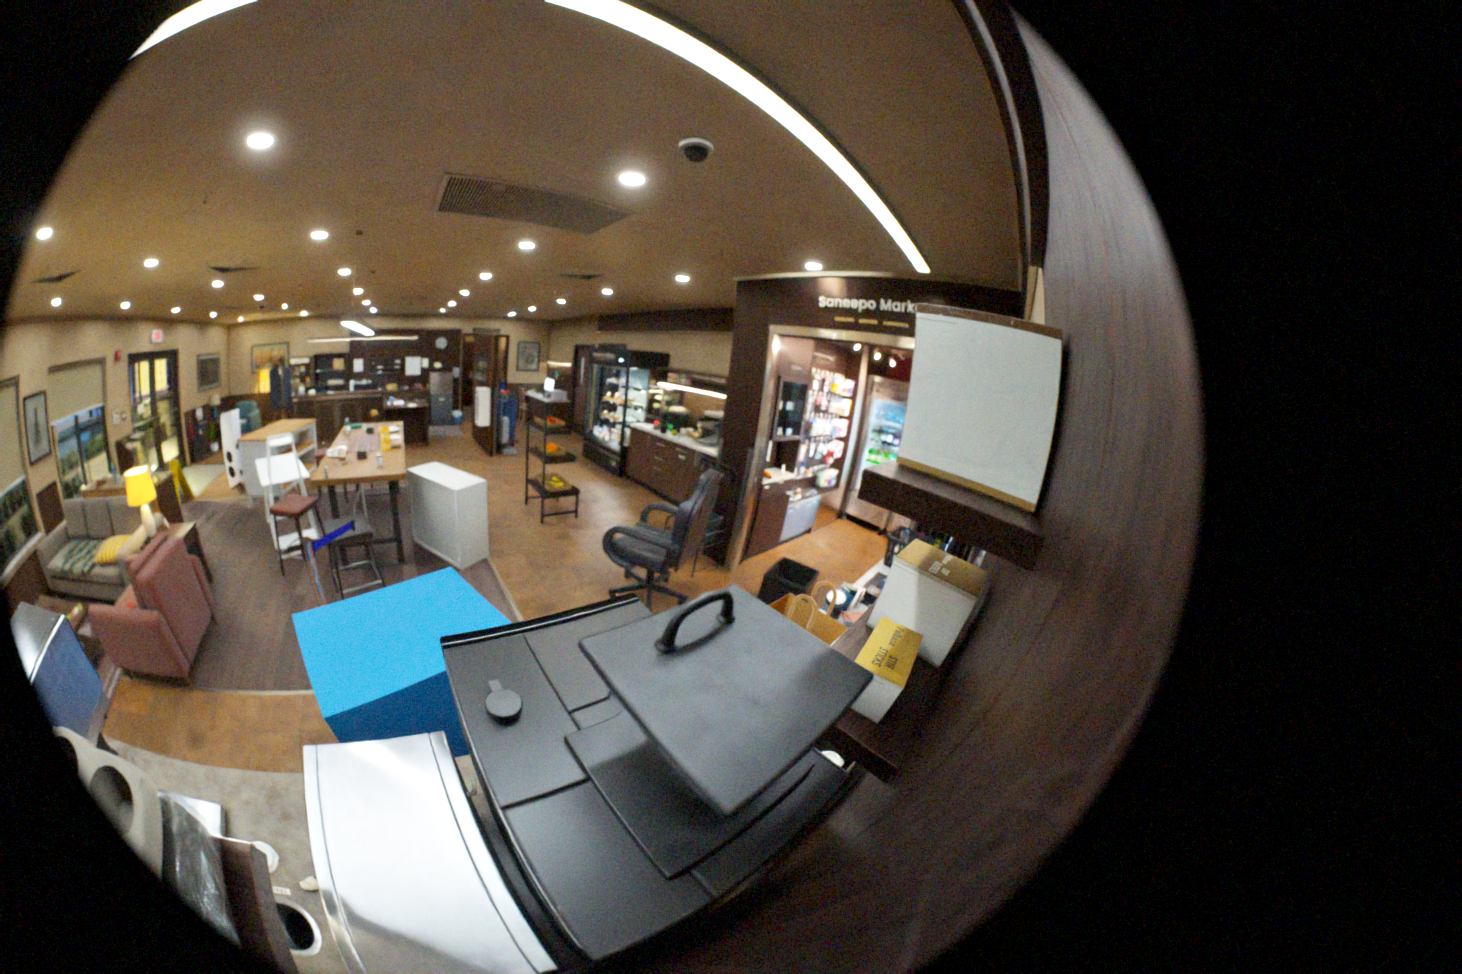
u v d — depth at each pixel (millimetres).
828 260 2028
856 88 490
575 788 294
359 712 701
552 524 4172
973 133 374
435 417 8521
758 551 3715
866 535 4199
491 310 7760
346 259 2668
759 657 291
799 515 3898
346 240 2137
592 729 367
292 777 477
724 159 1130
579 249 2771
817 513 4197
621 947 108
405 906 141
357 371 7646
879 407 4234
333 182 1199
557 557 3492
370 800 270
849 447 4258
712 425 4400
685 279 3501
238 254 1761
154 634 839
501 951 114
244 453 3230
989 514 214
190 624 1216
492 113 903
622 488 5495
